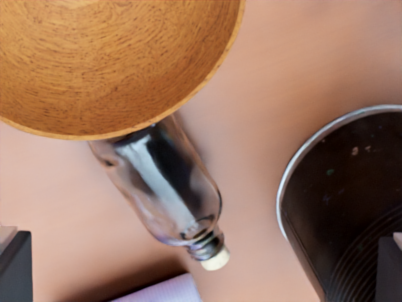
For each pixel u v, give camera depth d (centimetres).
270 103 46.2
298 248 47.0
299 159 47.7
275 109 46.4
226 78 44.9
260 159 47.9
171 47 40.0
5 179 45.7
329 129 47.2
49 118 39.1
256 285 52.7
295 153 48.1
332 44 44.9
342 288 42.0
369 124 46.2
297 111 46.7
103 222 48.3
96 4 40.6
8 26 39.4
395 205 41.6
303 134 47.6
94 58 40.7
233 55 44.3
